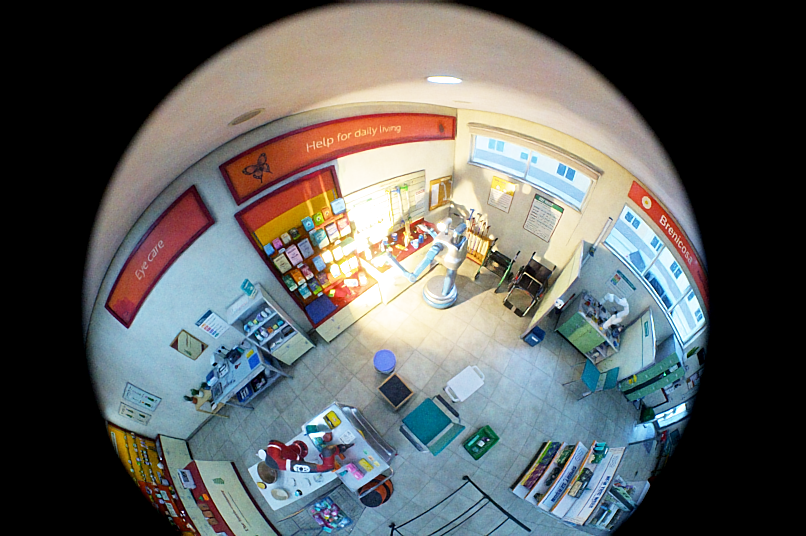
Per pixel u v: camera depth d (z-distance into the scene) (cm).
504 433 191.7
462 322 295.9
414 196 268.7
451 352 269.2
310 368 269.3
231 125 40.2
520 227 262.6
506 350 260.4
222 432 194.7
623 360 130.5
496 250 307.4
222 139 54.2
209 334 158.0
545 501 76.6
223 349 184.4
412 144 196.6
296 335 239.7
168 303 98.2
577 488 55.9
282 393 245.8
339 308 254.1
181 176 54.3
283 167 124.0
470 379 203.1
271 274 191.4
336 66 24.9
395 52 19.2
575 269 160.7
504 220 279.7
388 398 220.1
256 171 108.1
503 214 273.3
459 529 115.4
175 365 124.3
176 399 132.3
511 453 172.7
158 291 82.9
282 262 169.5
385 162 195.7
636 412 115.6
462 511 134.2
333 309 250.5
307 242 177.1
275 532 93.8
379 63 28.0
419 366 261.7
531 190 202.9
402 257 267.7
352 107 116.2
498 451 178.6
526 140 146.3
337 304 255.6
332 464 93.9
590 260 182.2
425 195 286.0
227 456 169.3
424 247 290.0
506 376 237.7
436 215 344.3
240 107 26.9
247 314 192.3
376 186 212.5
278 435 206.5
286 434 208.5
